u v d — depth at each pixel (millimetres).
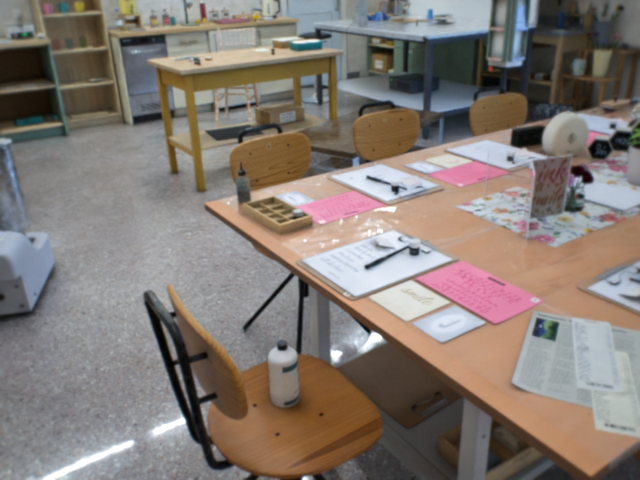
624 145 2131
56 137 5797
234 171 2312
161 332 1280
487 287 1362
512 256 1504
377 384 1825
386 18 6325
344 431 1378
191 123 4034
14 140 5653
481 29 5250
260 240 1639
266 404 1473
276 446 1342
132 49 5913
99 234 3609
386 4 7616
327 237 1644
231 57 4316
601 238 1584
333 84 4572
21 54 5867
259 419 1425
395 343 1197
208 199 4101
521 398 1017
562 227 1653
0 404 2202
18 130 5610
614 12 5645
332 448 1330
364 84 6569
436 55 7026
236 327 2626
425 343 1172
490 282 1383
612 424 952
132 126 6114
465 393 1051
